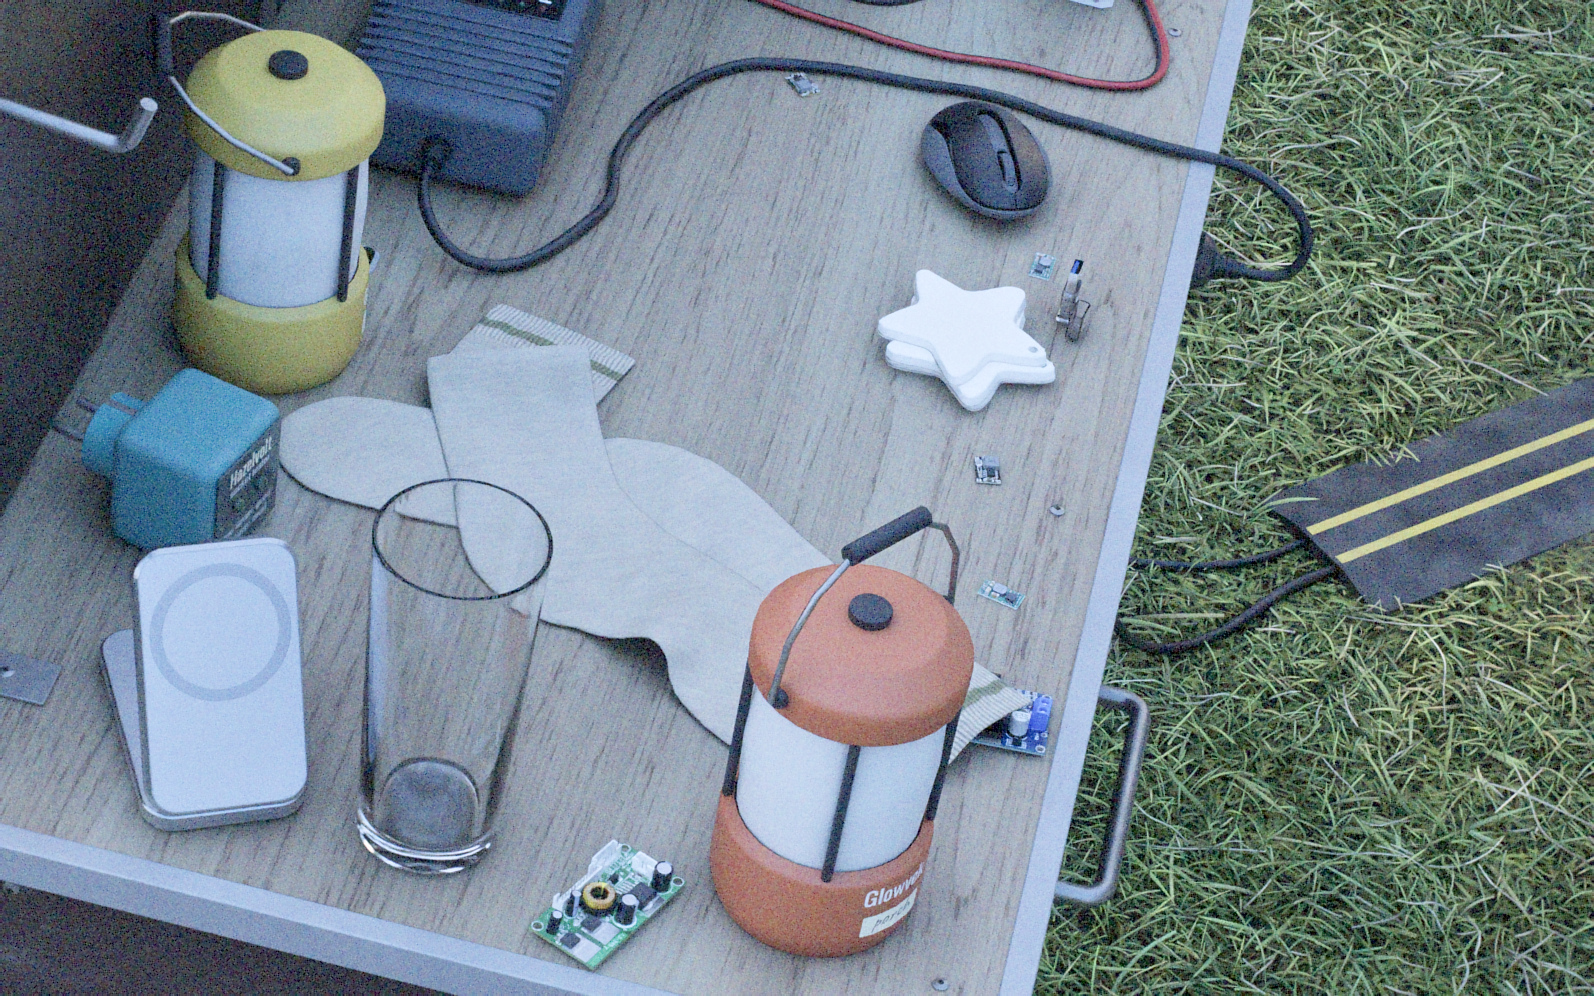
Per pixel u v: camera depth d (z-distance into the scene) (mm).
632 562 1784
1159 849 2743
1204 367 3146
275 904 1612
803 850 1596
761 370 1902
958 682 1557
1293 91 3441
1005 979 1639
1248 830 2778
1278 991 2667
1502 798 2838
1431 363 3191
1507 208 3352
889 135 2053
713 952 1628
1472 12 3561
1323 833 2763
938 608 1571
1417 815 2807
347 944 1610
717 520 1815
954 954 1646
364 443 1818
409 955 1607
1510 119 3457
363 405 1838
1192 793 2791
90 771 1652
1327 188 3345
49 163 1687
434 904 1625
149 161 1858
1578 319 3247
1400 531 3016
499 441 1830
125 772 1654
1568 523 3063
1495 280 3275
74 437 1752
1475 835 2804
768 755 1579
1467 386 3176
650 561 1785
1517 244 3325
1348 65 3482
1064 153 2064
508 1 2000
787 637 1528
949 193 2025
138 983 1675
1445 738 2875
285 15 2055
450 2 1994
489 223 1954
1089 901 1794
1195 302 3181
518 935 1620
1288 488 3053
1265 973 2643
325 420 1826
